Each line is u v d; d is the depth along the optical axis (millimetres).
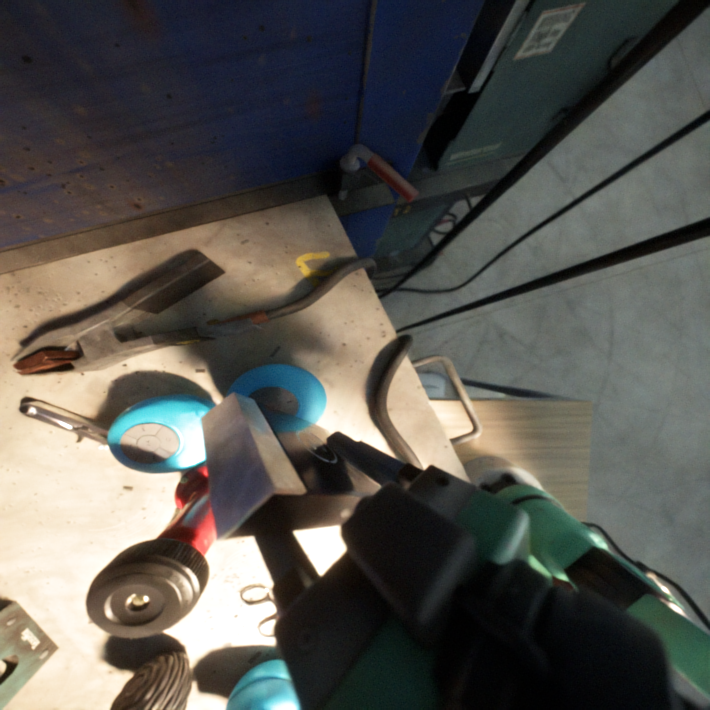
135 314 217
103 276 221
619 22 304
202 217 215
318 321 235
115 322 214
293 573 71
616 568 238
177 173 183
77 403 222
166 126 149
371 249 439
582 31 302
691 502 1298
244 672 238
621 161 1227
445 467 248
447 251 1174
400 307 1163
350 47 136
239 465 86
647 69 1227
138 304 196
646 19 310
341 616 56
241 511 71
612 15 293
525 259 1202
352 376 239
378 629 53
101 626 105
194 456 180
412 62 151
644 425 1268
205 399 208
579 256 1222
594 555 257
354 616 55
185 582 109
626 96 1222
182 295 221
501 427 445
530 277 1206
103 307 221
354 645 51
